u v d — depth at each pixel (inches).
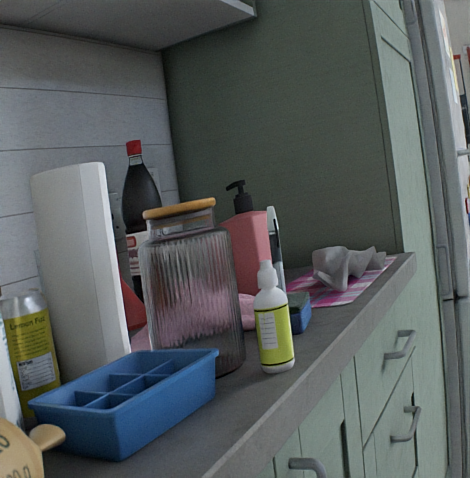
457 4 149.05
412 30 70.85
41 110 43.03
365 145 50.83
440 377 67.04
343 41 50.70
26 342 21.70
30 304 22.07
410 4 70.54
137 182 43.16
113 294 27.72
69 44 46.48
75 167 26.79
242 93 55.84
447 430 69.88
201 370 21.51
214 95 57.26
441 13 80.03
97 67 49.66
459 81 151.56
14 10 38.01
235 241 40.16
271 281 24.02
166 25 50.61
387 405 38.44
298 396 22.25
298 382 22.50
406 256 47.09
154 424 19.02
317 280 44.24
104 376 22.64
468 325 71.27
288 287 43.81
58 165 44.32
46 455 18.95
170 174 58.74
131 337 37.00
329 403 27.72
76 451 18.50
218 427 19.28
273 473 21.40
